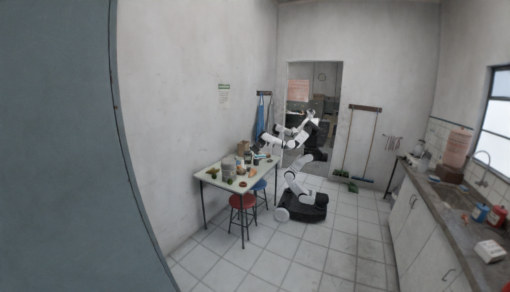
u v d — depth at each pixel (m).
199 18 1.322
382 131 2.348
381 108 2.257
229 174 1.467
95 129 0.213
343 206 2.267
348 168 2.782
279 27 2.684
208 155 1.819
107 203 0.241
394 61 1.983
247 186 1.448
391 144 2.252
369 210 2.134
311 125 1.570
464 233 0.591
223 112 1.917
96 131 0.215
